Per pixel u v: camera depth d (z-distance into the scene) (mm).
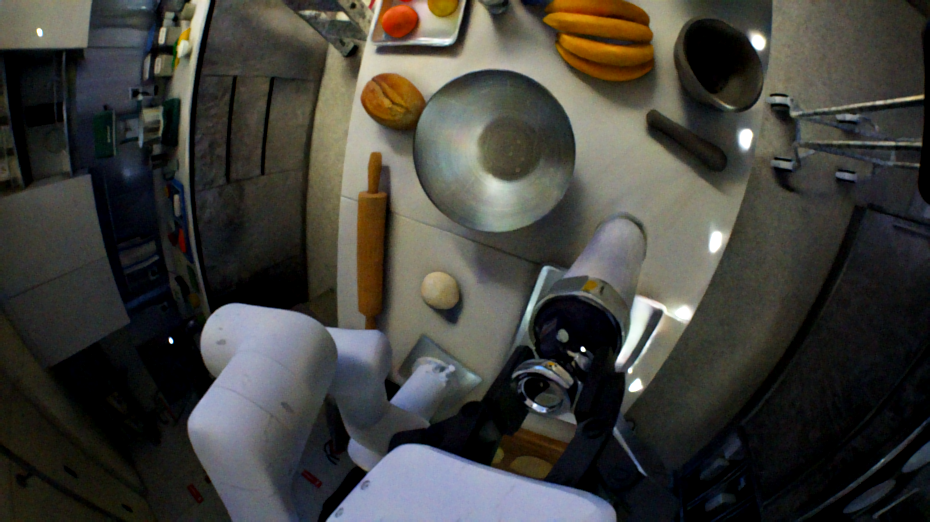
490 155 510
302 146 1638
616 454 80
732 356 1131
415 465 97
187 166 932
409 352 745
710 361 1200
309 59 1350
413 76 508
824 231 703
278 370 173
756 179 860
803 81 546
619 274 170
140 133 768
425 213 597
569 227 501
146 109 684
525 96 415
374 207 577
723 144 339
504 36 423
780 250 877
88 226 592
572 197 482
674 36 308
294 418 160
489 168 519
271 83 1229
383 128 569
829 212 662
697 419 1315
